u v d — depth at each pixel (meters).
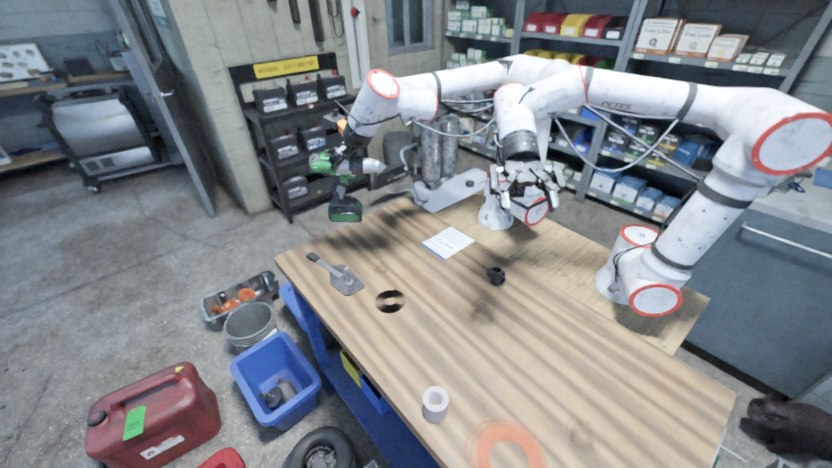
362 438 1.495
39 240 2.703
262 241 2.646
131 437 1.263
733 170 0.659
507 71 0.983
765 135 0.594
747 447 1.443
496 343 0.891
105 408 1.325
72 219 2.939
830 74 1.997
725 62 1.998
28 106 3.584
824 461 0.659
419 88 0.815
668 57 2.175
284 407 1.391
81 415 1.595
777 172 0.623
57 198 3.235
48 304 2.156
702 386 0.789
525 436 0.707
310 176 3.144
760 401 1.376
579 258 1.219
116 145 3.231
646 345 0.879
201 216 2.944
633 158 2.584
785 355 1.475
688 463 0.665
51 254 2.559
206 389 1.559
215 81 2.341
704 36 2.082
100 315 2.077
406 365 0.844
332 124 0.885
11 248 2.626
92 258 2.514
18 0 3.250
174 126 2.455
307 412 1.570
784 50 2.091
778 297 1.410
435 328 0.932
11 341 1.935
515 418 0.739
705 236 0.742
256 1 2.295
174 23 2.129
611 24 2.417
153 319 2.046
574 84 0.673
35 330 1.995
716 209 0.707
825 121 0.562
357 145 0.871
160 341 1.919
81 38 3.621
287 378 1.721
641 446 0.691
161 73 2.541
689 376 0.809
